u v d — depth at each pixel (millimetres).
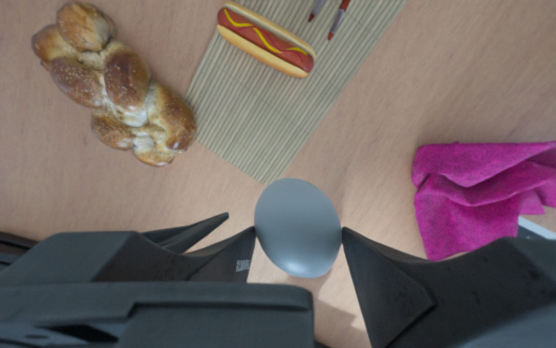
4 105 354
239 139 355
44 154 374
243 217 400
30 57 334
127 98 278
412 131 350
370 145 358
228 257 101
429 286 60
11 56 335
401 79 329
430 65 324
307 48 290
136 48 325
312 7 303
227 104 340
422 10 307
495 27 312
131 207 398
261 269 432
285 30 286
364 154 362
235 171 375
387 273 82
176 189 387
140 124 307
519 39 316
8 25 325
